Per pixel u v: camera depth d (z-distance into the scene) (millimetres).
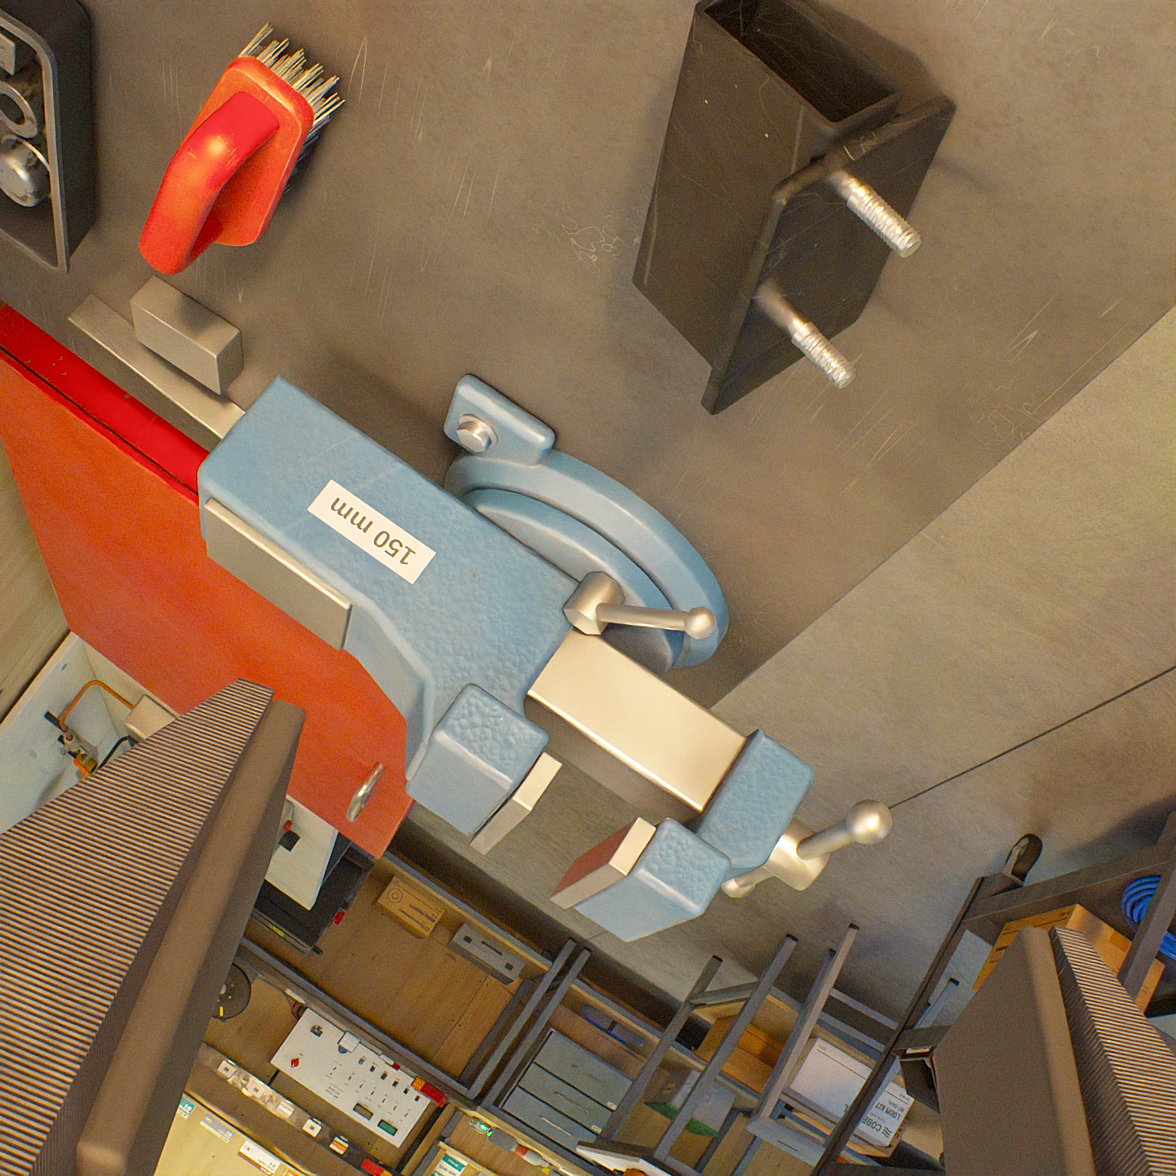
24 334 1184
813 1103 4386
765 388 618
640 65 495
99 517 1378
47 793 2503
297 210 711
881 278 519
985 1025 79
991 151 436
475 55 538
